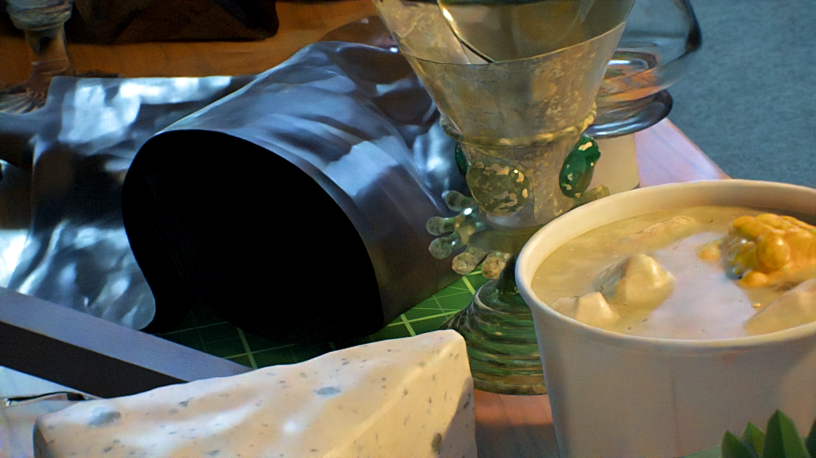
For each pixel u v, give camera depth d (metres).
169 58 0.958
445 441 0.532
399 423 0.512
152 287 0.697
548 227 0.577
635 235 0.578
